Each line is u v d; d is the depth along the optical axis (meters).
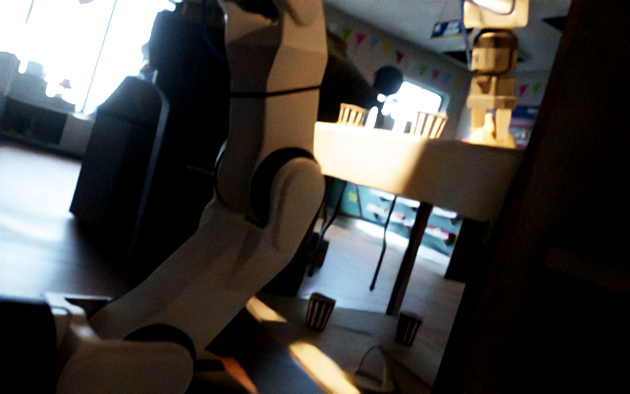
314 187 0.922
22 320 0.724
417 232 2.079
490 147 0.836
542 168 0.731
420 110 1.296
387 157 1.046
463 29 1.185
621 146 0.789
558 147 0.737
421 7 6.957
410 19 7.541
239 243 0.909
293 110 0.920
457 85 9.086
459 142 0.898
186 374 0.843
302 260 2.659
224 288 0.910
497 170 0.806
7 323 0.708
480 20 1.146
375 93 2.551
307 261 3.989
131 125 2.958
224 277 0.905
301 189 0.905
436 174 0.925
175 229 2.265
